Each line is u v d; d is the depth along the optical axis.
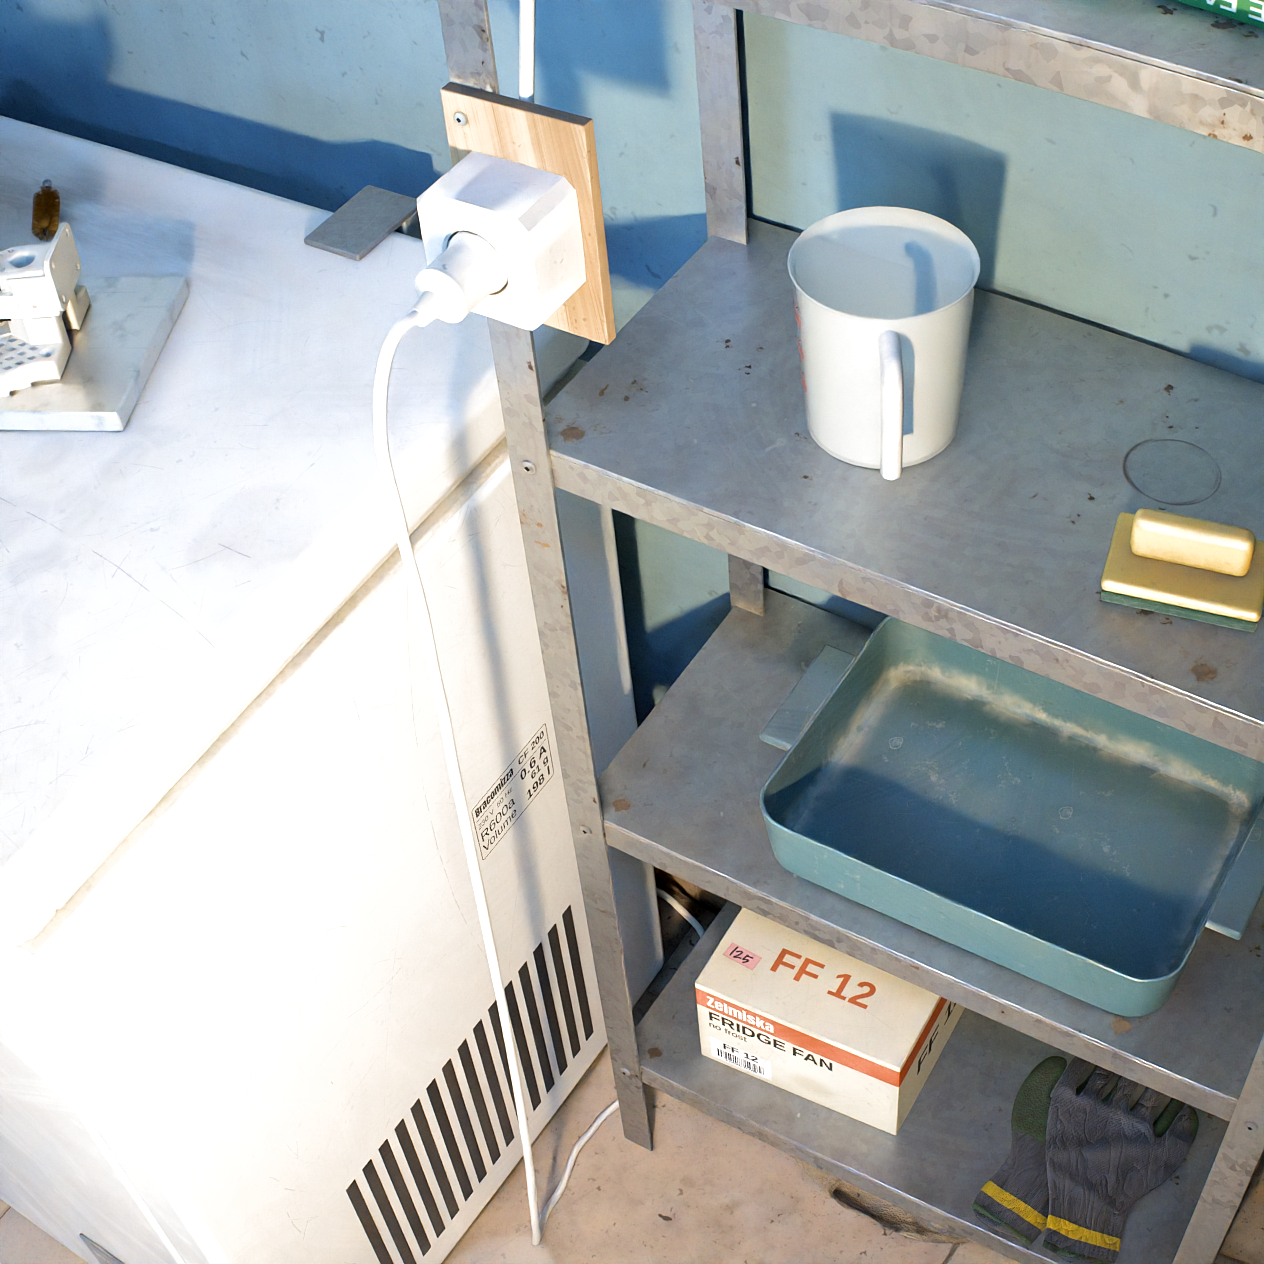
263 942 1.219
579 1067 1.776
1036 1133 1.575
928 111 1.156
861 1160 1.581
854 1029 1.540
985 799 1.385
